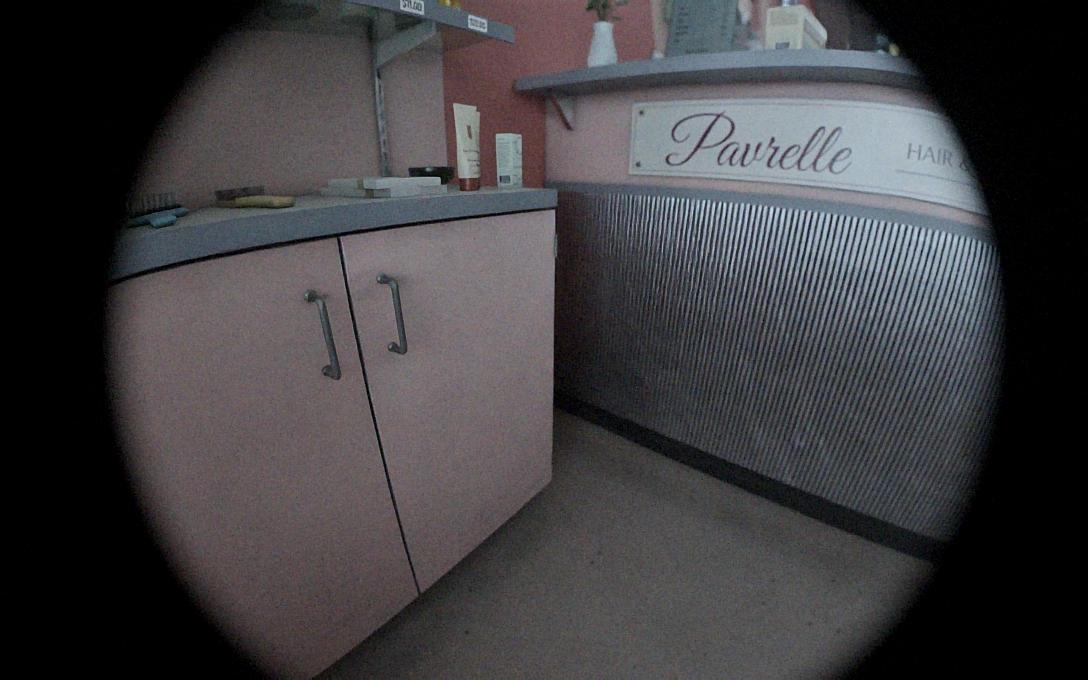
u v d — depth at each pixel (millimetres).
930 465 739
